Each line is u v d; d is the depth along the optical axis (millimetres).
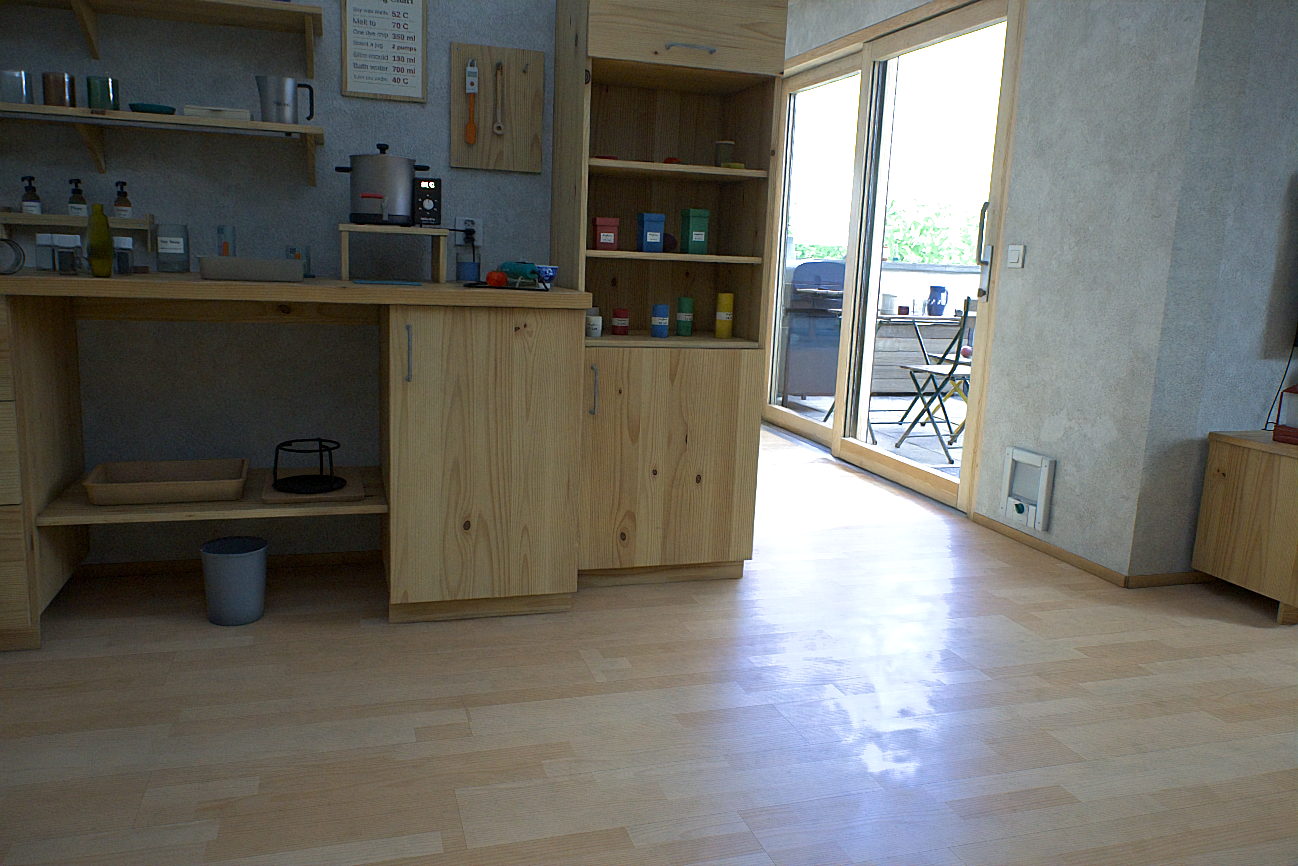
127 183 2698
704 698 2244
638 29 2624
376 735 2011
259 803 1752
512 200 3020
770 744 2044
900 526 3790
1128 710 2276
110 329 2751
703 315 3257
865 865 1648
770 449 5211
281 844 1636
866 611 2849
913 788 1897
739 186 3040
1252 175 3013
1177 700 2341
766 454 5073
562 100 2881
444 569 2549
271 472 2806
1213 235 3009
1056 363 3452
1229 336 3101
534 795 1816
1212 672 2516
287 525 2994
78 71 2616
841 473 4695
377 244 2925
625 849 1663
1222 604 3045
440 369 2452
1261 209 3047
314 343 2922
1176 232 2965
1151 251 3045
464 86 2901
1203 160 2946
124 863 1570
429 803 1775
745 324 3009
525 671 2346
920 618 2812
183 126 2463
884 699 2279
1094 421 3283
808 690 2309
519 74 2942
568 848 1659
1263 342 3149
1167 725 2209
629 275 3155
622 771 1913
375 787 1819
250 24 2664
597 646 2513
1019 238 3630
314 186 2843
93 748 1914
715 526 2964
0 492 2206
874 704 2251
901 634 2684
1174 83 2954
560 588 2656
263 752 1926
